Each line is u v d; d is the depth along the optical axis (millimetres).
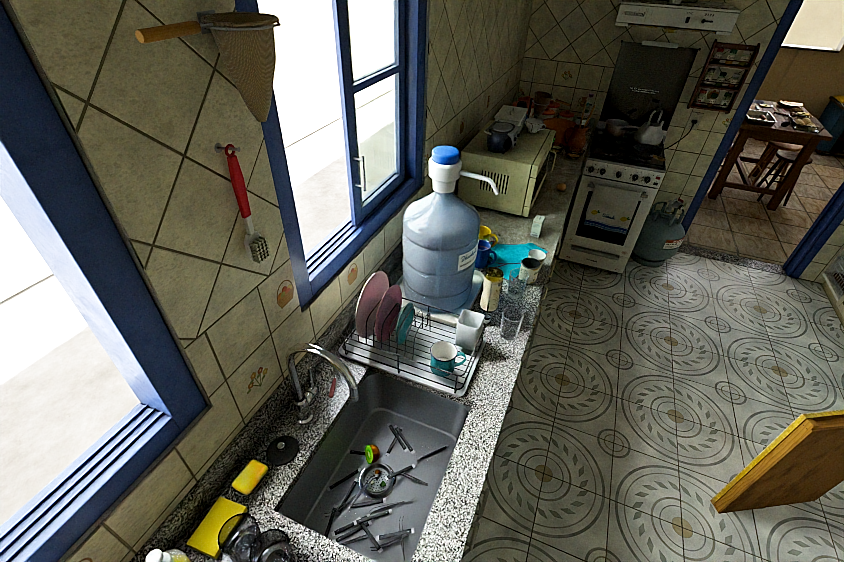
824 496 1959
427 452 1339
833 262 3084
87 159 585
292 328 1176
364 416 1411
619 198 2768
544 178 2397
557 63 3055
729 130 2885
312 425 1178
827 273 3142
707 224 3888
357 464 1301
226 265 877
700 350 2652
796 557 1756
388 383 1374
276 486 1044
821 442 1522
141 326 744
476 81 2168
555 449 2097
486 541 1764
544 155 2032
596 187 2785
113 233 654
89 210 612
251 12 705
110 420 2161
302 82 4922
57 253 621
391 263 1693
